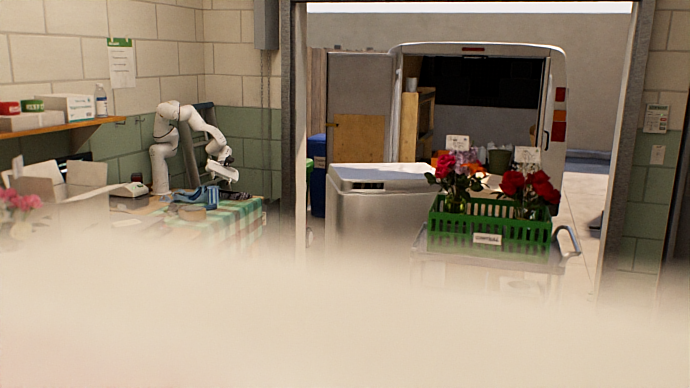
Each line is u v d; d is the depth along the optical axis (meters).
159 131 3.458
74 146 2.987
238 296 0.151
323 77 6.663
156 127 3.454
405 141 5.669
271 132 4.126
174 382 0.111
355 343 0.128
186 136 3.809
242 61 4.069
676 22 3.230
